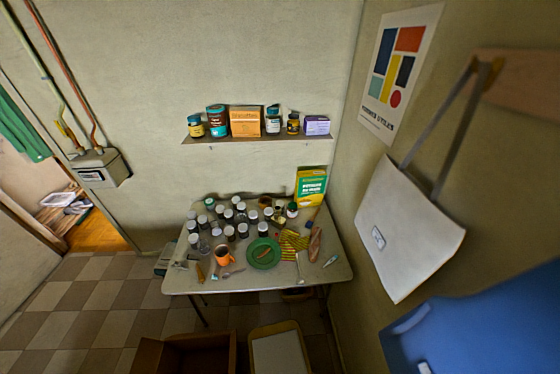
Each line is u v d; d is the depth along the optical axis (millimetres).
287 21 786
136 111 960
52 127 962
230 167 1231
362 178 878
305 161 1251
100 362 1129
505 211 326
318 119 981
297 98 997
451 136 430
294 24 794
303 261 999
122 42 773
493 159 344
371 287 813
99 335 1247
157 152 1119
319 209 1298
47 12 682
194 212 1171
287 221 1223
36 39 729
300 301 1480
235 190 1354
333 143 1184
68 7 681
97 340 1223
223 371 1122
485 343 303
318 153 1220
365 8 748
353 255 992
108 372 1093
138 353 862
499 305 285
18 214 1397
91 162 940
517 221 308
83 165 946
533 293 244
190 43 804
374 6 687
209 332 1098
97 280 1562
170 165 1183
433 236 420
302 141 962
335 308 1279
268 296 1511
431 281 497
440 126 458
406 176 524
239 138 966
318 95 995
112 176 1020
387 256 583
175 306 1429
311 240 1056
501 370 279
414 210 473
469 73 334
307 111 1045
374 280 789
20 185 1650
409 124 565
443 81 440
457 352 351
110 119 970
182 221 1514
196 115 939
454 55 406
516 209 310
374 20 696
